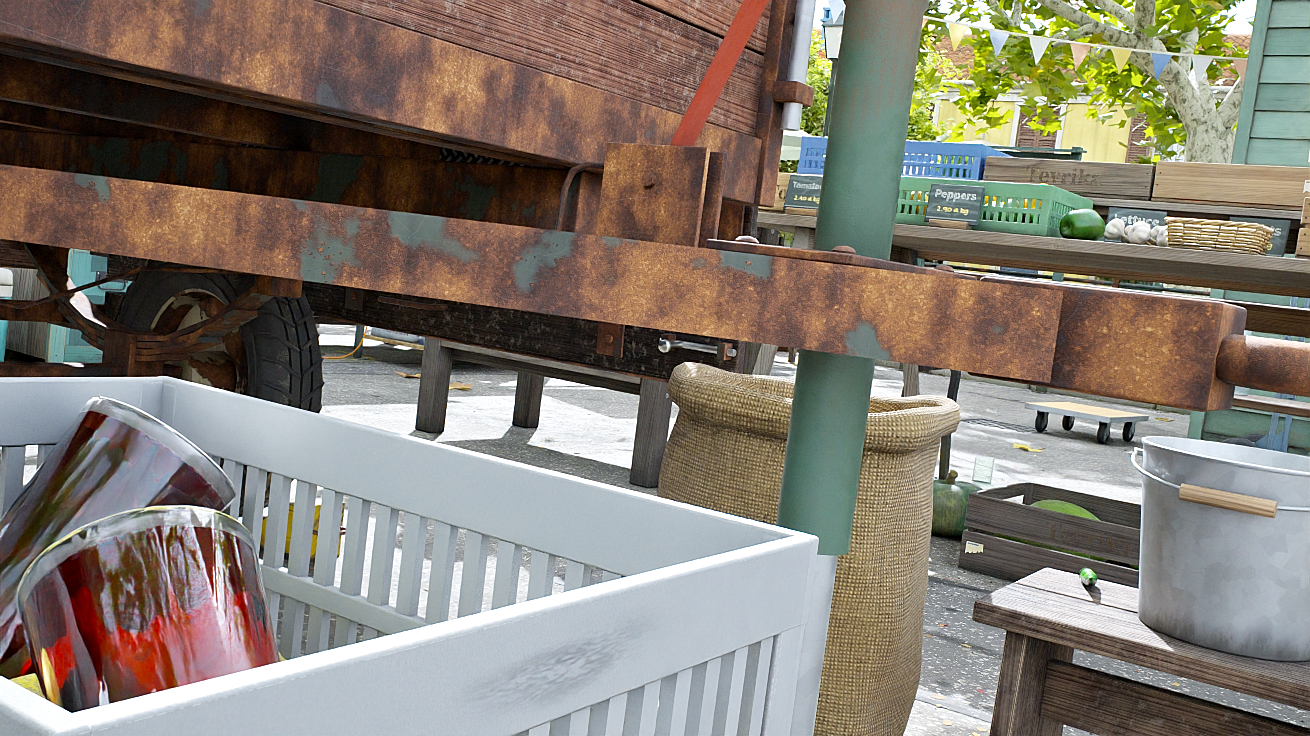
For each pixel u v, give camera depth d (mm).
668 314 864
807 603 460
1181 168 2936
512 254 892
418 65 1323
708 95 1364
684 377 1566
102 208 980
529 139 1480
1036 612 1355
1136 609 1430
